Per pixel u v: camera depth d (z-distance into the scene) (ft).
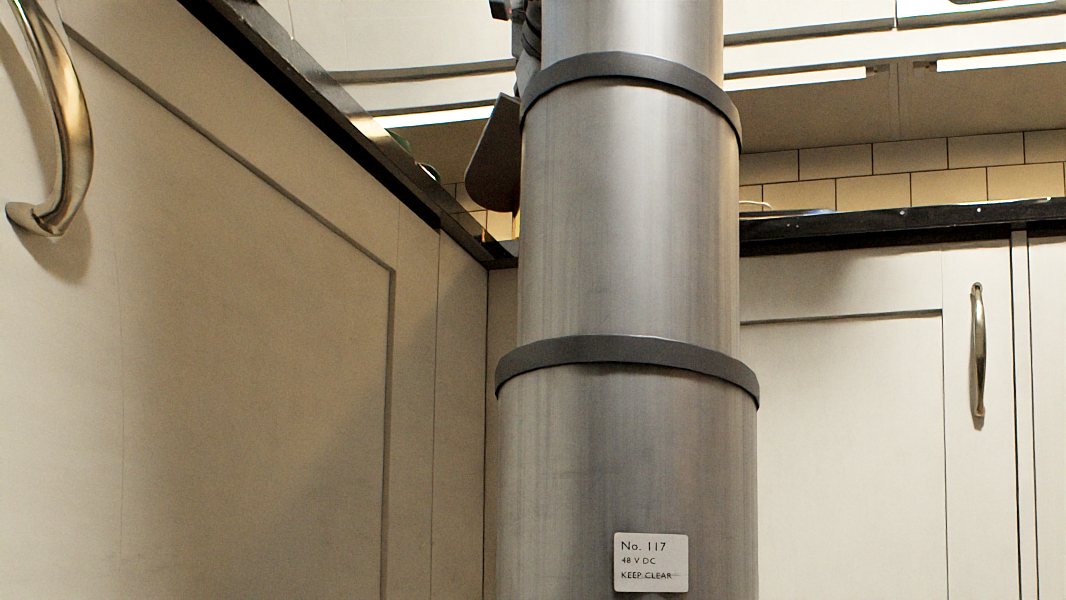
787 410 3.746
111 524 2.045
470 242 3.665
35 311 1.952
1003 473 3.592
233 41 2.534
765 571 3.712
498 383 1.643
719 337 1.682
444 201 3.397
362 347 3.038
